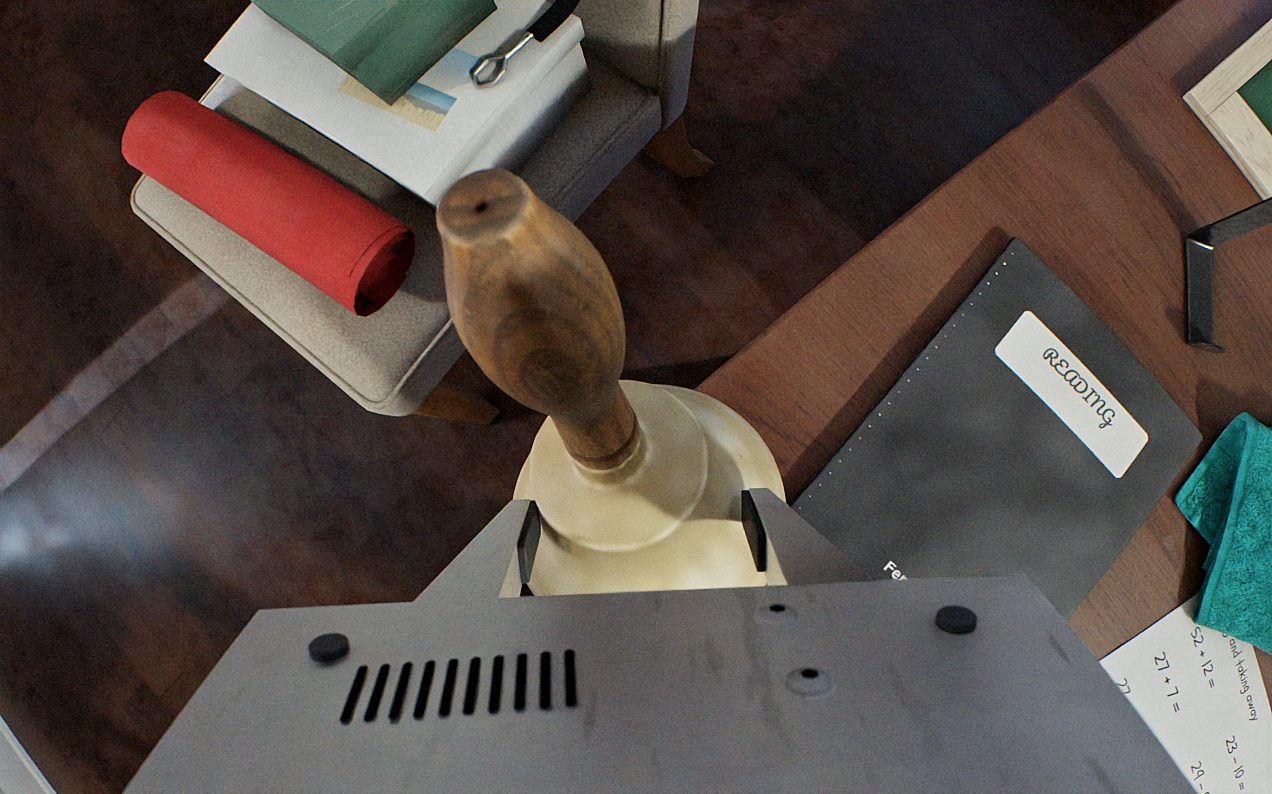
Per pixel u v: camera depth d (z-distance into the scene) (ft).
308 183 2.379
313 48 2.105
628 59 2.385
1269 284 1.485
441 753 0.326
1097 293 1.571
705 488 0.666
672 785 0.299
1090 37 3.451
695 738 0.322
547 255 0.358
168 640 4.740
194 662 4.739
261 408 4.428
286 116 2.617
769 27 3.730
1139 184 1.502
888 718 0.322
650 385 0.678
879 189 3.828
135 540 4.663
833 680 0.350
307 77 2.124
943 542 1.680
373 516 4.448
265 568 4.579
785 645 0.378
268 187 2.358
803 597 0.418
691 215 3.980
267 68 2.131
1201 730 1.691
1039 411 1.605
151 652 4.770
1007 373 1.602
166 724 4.839
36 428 4.641
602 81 2.495
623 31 2.226
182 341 4.423
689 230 3.995
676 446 0.654
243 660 0.403
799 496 1.705
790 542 0.628
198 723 0.355
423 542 4.437
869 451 1.670
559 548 0.750
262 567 4.580
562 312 0.384
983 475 1.645
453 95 2.089
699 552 0.731
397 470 4.390
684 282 4.045
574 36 2.073
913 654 0.362
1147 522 1.640
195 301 4.374
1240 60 1.363
